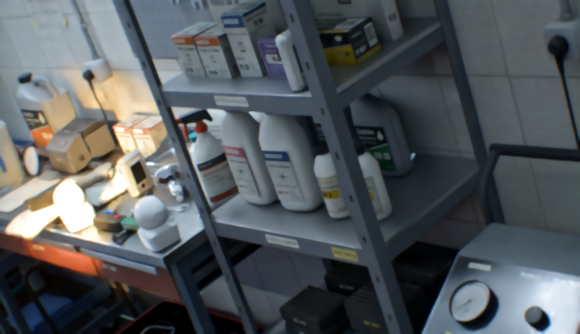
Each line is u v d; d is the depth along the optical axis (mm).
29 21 3627
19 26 3699
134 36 2385
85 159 3357
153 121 3235
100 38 3348
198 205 2568
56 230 2943
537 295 1950
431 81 2402
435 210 2281
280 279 3313
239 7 2268
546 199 2334
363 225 2134
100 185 3081
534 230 2112
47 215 2990
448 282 2101
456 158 2448
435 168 2434
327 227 2328
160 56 3117
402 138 2425
